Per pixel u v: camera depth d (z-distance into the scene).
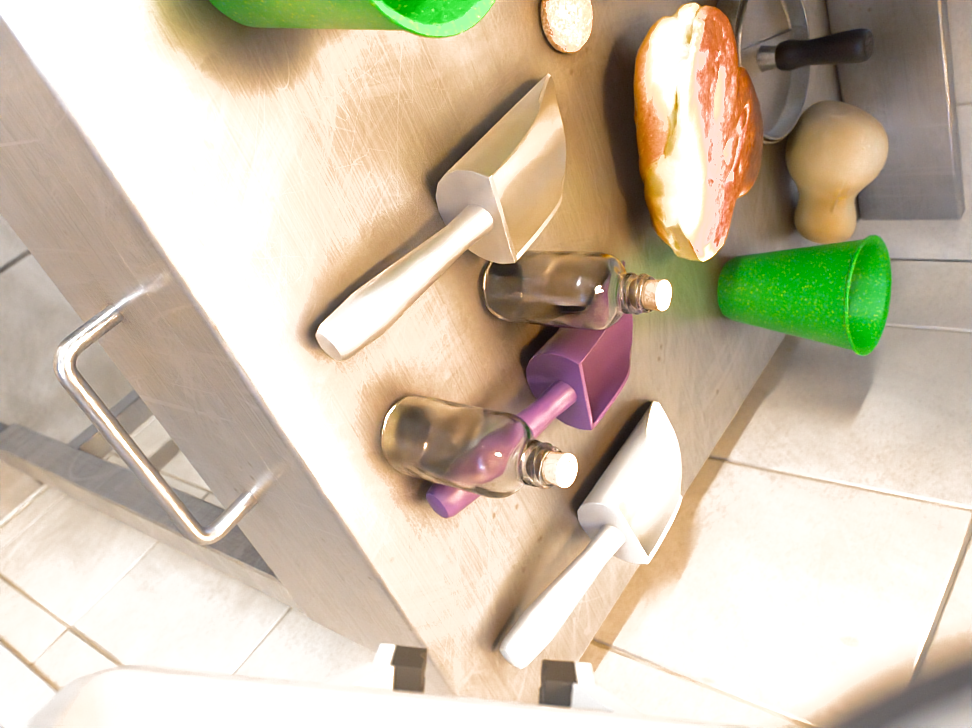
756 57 0.645
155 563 0.962
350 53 0.391
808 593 0.628
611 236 0.555
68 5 0.301
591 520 0.552
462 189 0.418
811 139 0.682
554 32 0.479
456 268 0.455
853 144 0.669
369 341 0.388
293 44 0.369
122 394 1.265
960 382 0.732
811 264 0.608
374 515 0.432
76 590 0.977
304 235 0.383
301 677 0.748
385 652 0.261
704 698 0.595
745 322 0.664
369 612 0.485
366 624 0.520
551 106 0.494
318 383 0.398
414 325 0.438
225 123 0.350
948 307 0.809
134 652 0.856
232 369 0.370
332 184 0.391
